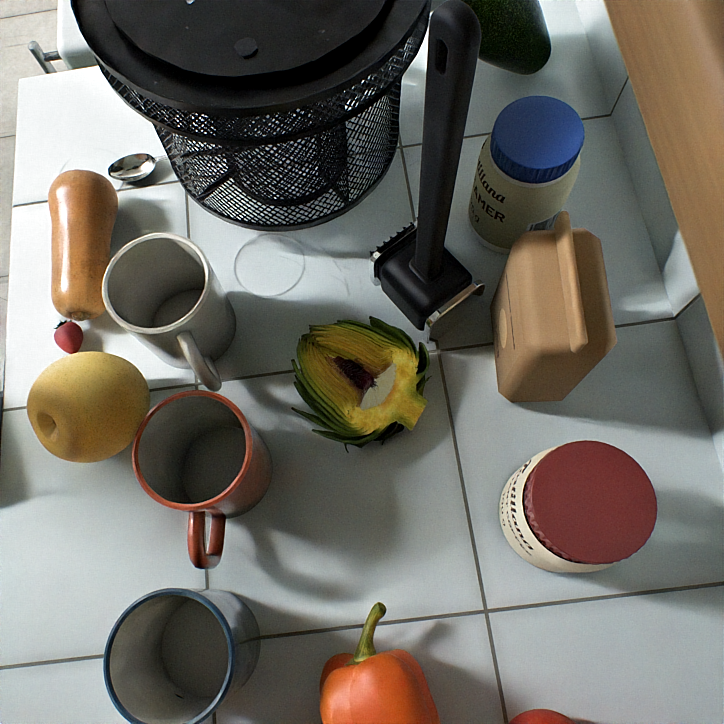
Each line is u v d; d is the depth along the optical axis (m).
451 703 0.455
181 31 0.398
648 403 0.509
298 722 0.460
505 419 0.515
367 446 0.518
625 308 0.535
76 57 0.697
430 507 0.499
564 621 0.465
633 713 0.443
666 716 0.441
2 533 0.522
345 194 0.537
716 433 0.489
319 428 0.526
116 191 0.617
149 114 0.419
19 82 0.670
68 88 0.662
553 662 0.458
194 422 0.497
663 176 0.090
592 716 0.445
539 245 0.424
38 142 0.643
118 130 0.639
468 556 0.485
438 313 0.489
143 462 0.441
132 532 0.513
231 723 0.464
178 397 0.444
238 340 0.557
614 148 0.583
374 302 0.557
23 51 1.771
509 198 0.481
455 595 0.477
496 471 0.503
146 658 0.448
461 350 0.536
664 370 0.516
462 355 0.535
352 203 0.542
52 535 0.518
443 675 0.461
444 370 0.532
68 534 0.517
